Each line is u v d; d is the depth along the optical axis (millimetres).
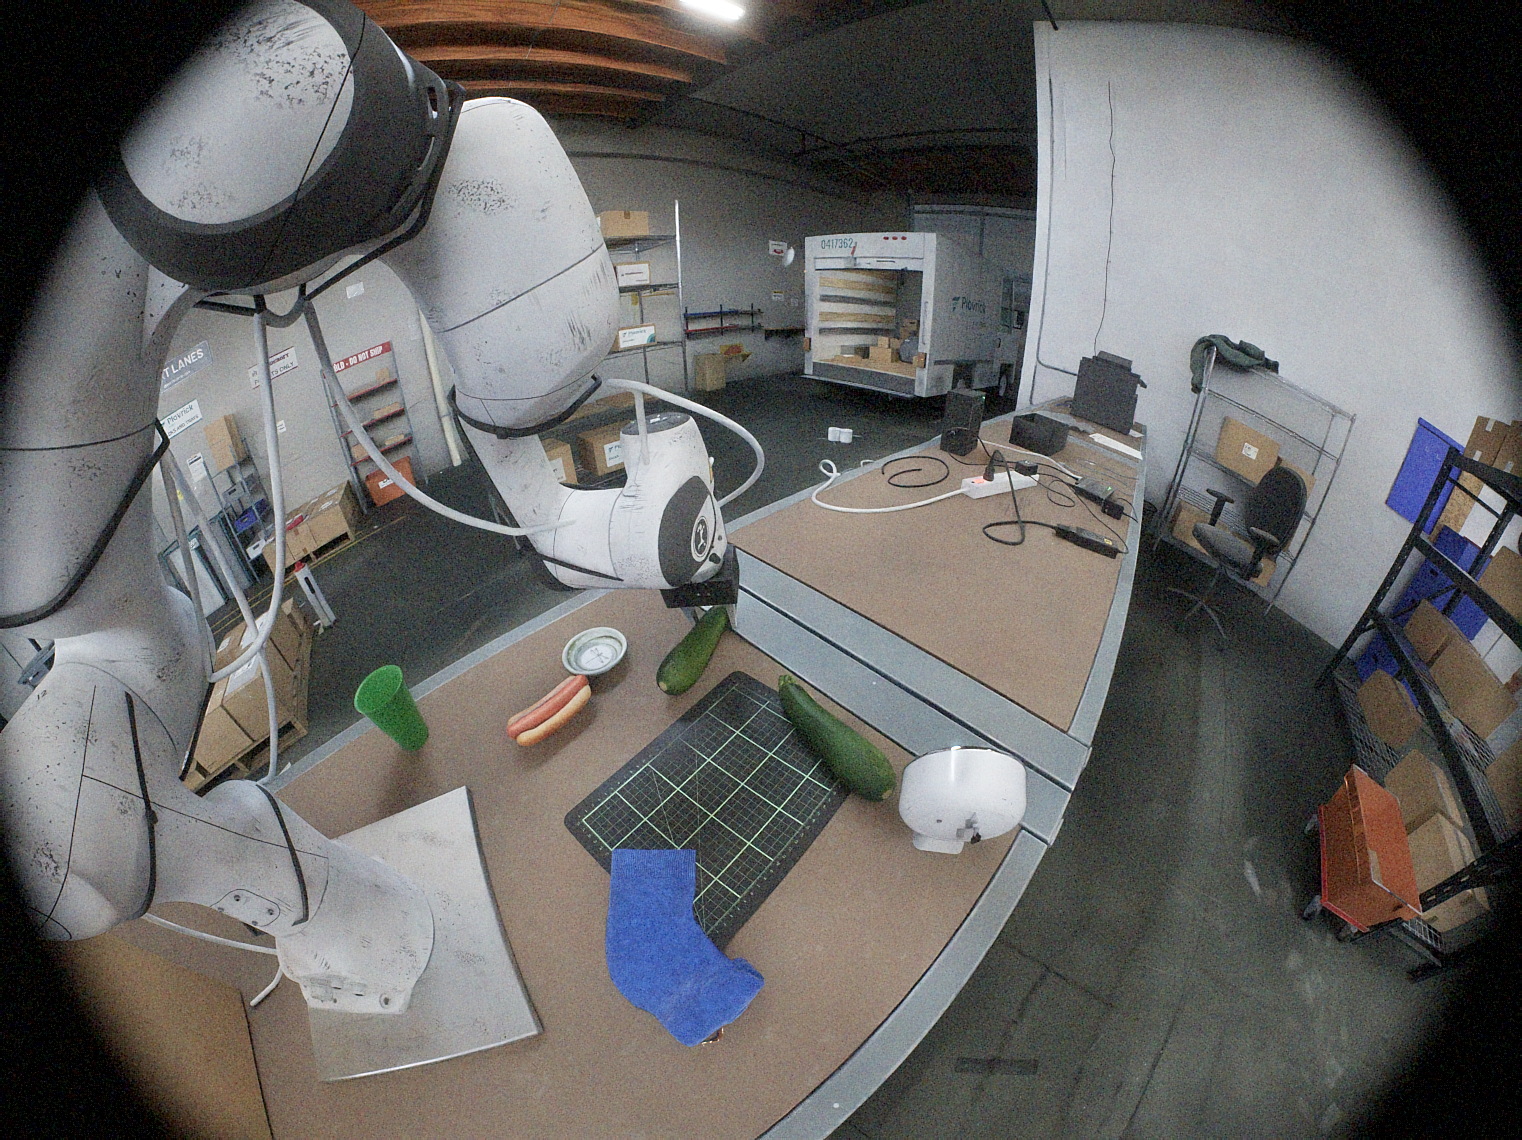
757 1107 200
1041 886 1030
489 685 566
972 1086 593
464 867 341
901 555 820
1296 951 471
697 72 2406
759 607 703
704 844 403
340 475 3410
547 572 383
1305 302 972
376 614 2142
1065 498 1088
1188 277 1633
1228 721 1369
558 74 1957
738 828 417
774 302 6824
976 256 4088
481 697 548
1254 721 1327
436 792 421
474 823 389
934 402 5268
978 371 5413
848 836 409
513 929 311
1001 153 3547
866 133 4020
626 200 4149
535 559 374
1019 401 3320
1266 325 1327
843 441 4168
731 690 565
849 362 5497
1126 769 1304
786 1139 176
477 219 111
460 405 218
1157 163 1230
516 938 304
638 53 1942
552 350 184
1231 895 770
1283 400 1481
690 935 316
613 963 295
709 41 1885
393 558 2705
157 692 82
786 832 413
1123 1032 581
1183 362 2037
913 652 618
